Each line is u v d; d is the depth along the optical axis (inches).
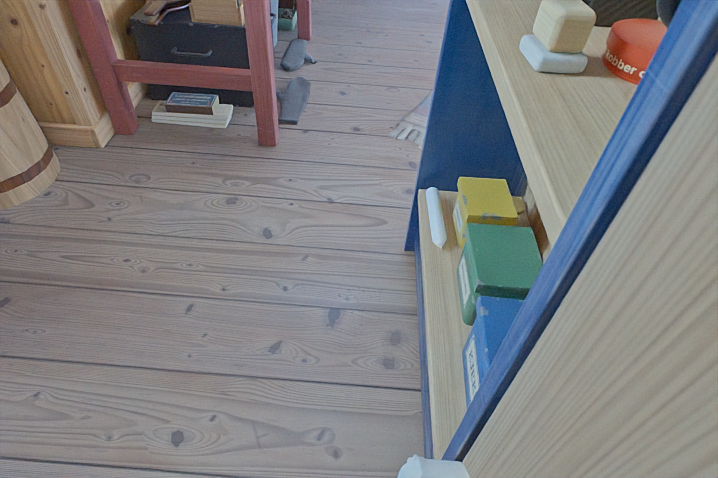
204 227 36.04
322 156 43.71
